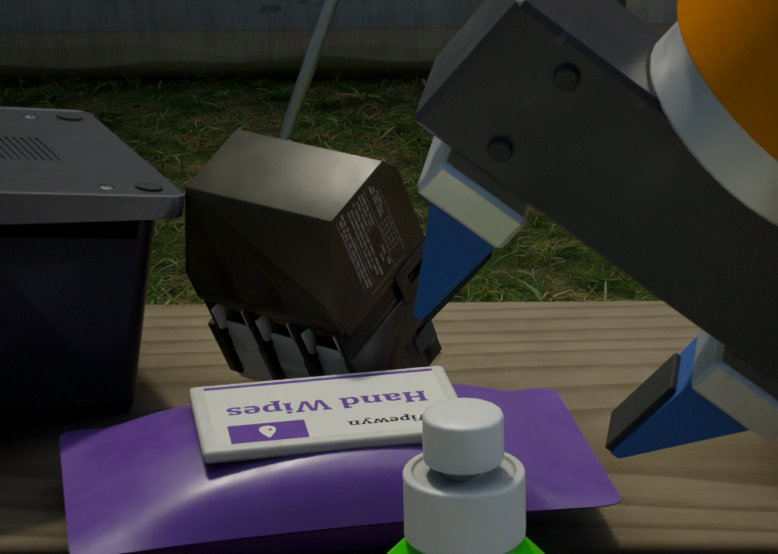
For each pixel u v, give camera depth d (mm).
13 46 4007
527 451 781
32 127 915
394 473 761
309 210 820
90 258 866
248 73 4018
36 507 822
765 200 535
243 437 767
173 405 901
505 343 952
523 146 558
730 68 524
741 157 532
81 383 882
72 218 832
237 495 753
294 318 841
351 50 3985
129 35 3991
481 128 557
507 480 527
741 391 589
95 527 754
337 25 3969
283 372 881
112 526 752
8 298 858
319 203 821
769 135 522
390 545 771
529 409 824
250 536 750
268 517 752
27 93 3983
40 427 885
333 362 852
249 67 4005
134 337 885
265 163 848
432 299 597
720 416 599
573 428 820
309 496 755
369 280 837
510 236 576
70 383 880
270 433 770
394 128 3747
